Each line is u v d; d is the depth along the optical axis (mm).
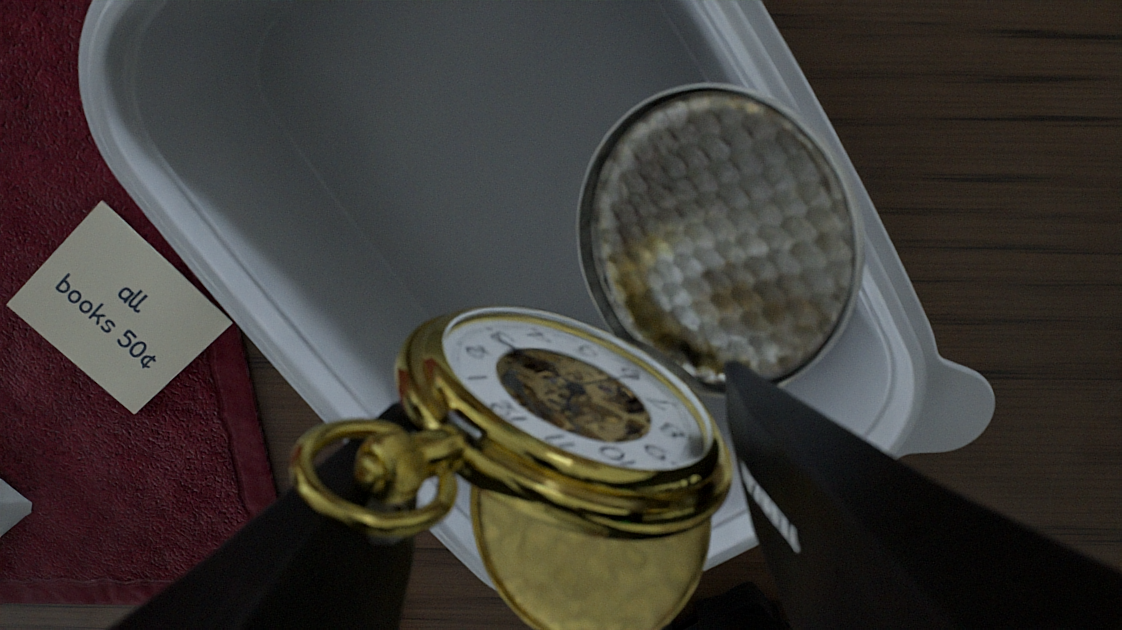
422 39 213
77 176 229
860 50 211
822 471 76
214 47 190
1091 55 209
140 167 162
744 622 272
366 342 204
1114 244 230
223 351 250
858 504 70
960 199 226
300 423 262
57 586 291
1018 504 266
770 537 93
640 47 212
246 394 256
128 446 265
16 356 253
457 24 211
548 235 233
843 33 209
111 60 154
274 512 84
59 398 259
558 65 214
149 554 283
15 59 216
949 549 62
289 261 192
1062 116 216
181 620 68
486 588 287
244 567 75
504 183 227
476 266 238
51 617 300
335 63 216
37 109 222
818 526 76
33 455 268
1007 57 210
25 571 288
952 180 224
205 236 170
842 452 79
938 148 220
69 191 231
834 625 77
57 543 283
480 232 233
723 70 173
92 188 230
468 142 223
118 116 159
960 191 225
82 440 265
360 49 214
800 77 154
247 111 209
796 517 82
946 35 209
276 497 273
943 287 237
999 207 226
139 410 259
